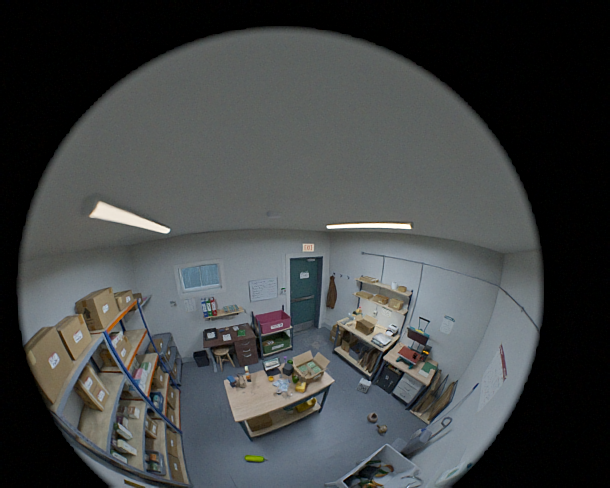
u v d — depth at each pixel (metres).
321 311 4.156
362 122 0.139
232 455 1.095
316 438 1.384
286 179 0.497
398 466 0.376
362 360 2.499
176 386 1.932
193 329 2.777
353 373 2.542
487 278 0.685
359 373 2.511
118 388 0.591
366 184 0.459
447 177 0.175
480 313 0.804
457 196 0.230
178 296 2.502
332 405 1.923
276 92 0.094
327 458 1.038
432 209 0.487
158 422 0.969
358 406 1.796
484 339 0.636
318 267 3.857
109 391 0.506
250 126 0.183
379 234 2.399
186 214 0.878
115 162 0.117
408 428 1.050
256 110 0.136
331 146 0.252
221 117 0.140
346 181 0.468
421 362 1.589
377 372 2.267
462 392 0.592
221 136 0.201
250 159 0.328
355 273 3.127
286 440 1.392
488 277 0.666
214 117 0.135
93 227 0.370
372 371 2.302
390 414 1.447
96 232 0.465
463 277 1.089
